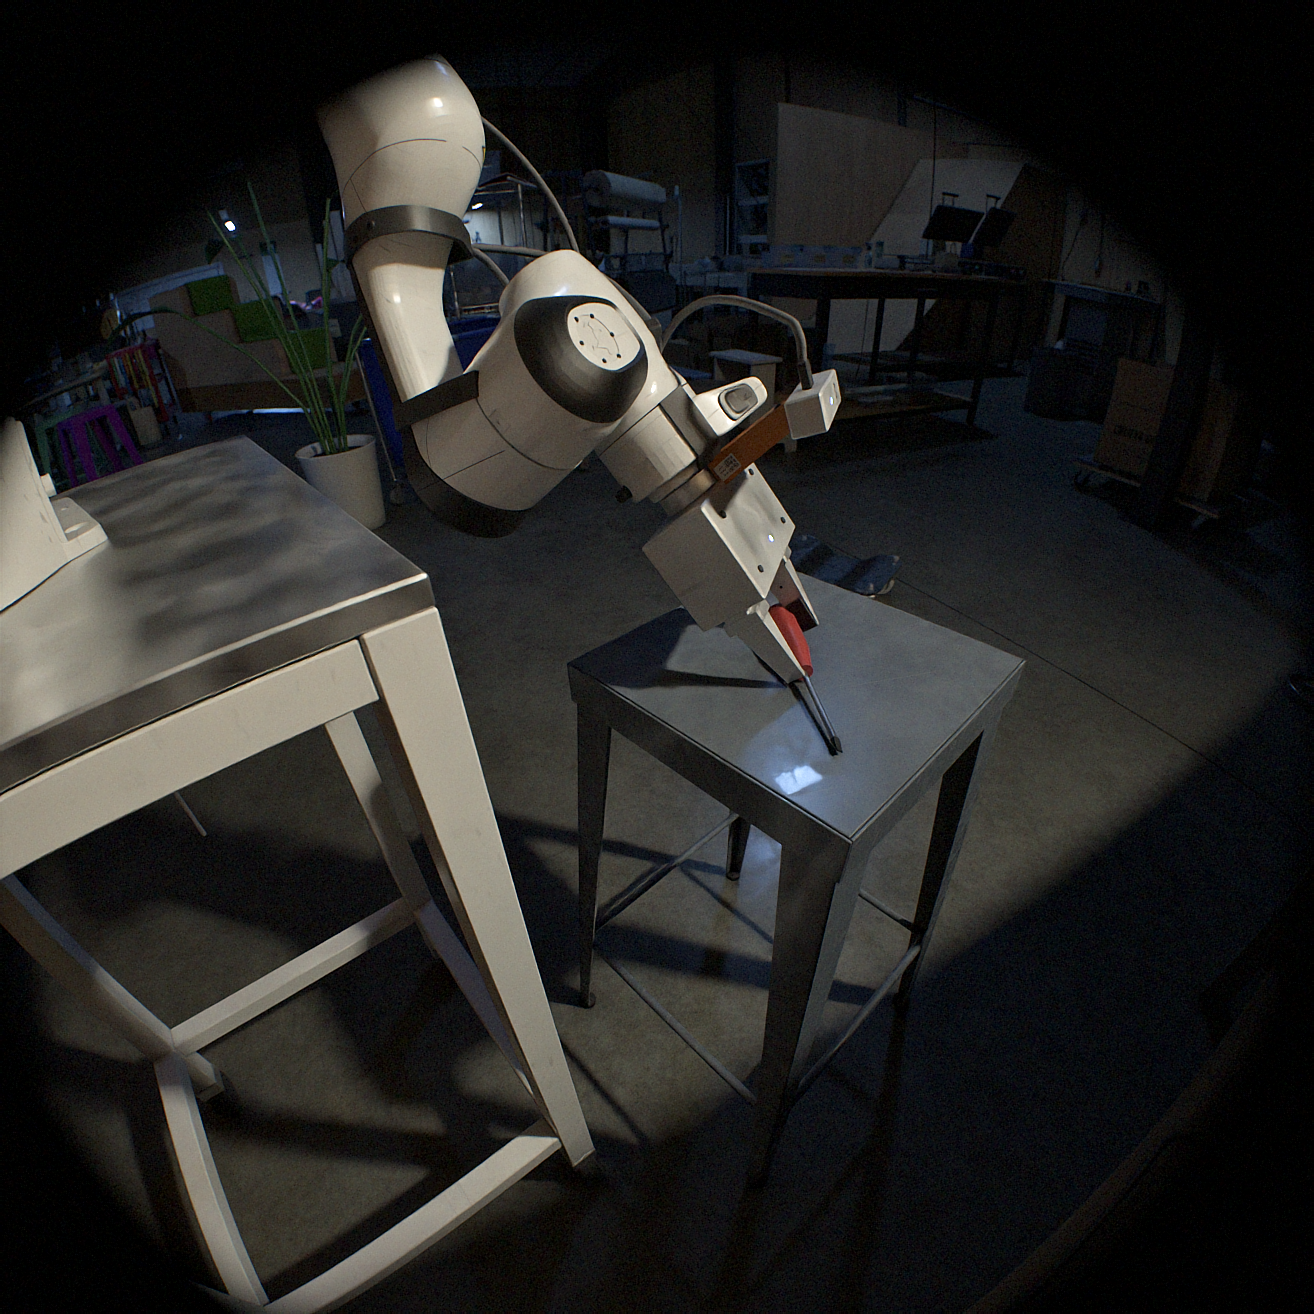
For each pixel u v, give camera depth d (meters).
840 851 0.404
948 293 3.186
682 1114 0.853
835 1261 0.696
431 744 0.293
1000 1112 0.818
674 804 1.327
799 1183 0.773
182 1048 0.742
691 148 10.194
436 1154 0.817
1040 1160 0.760
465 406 0.373
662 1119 0.849
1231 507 2.341
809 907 0.461
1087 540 2.361
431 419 0.405
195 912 1.144
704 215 10.665
